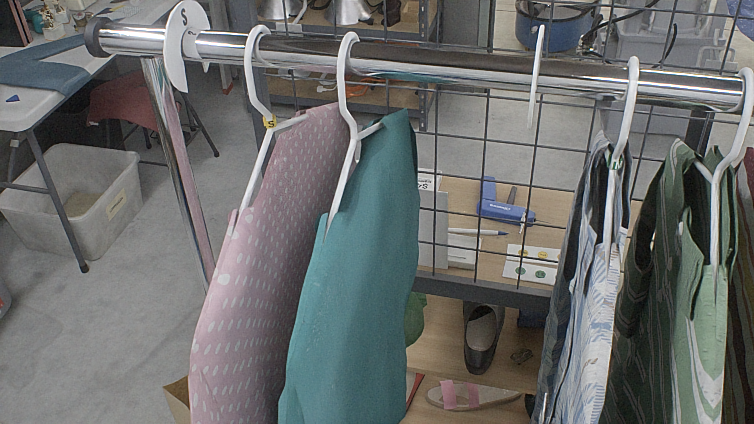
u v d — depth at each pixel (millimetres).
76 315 2457
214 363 645
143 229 2817
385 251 896
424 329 1539
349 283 710
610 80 575
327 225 654
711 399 531
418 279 1260
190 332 2377
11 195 2678
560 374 903
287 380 592
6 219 2896
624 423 922
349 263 702
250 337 709
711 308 564
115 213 2725
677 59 2958
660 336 730
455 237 1337
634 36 2919
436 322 1554
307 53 636
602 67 579
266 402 772
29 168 2769
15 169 2930
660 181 870
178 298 2506
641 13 2871
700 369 548
